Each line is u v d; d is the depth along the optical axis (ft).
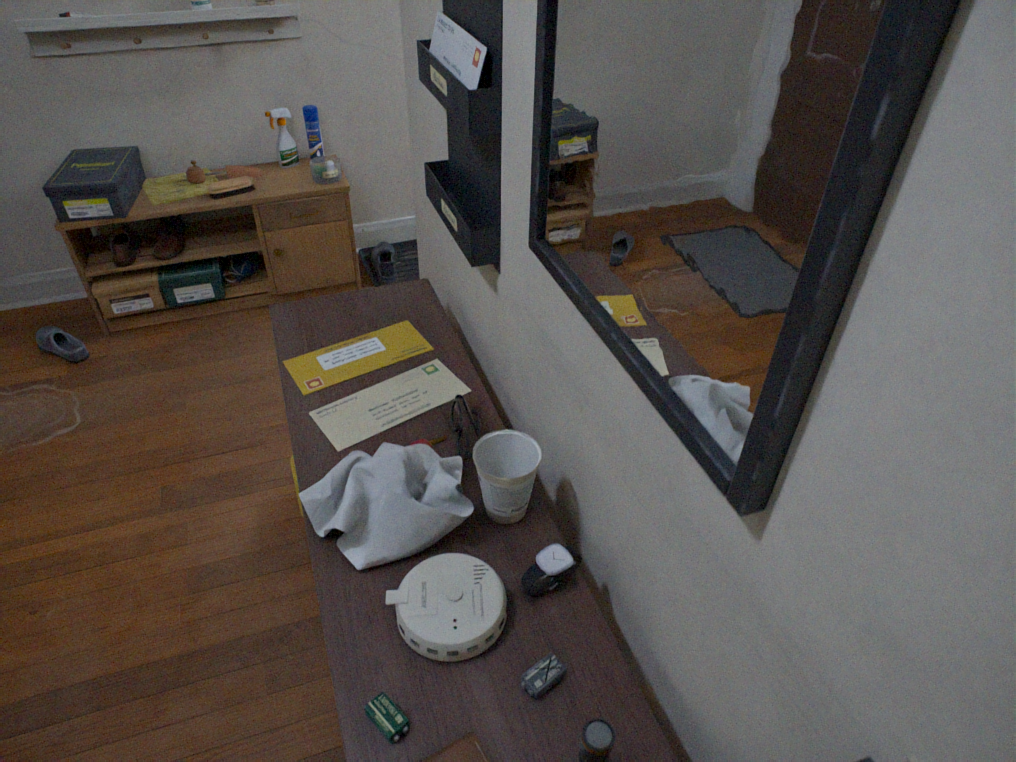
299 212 8.398
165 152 8.609
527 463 3.043
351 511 2.846
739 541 1.935
